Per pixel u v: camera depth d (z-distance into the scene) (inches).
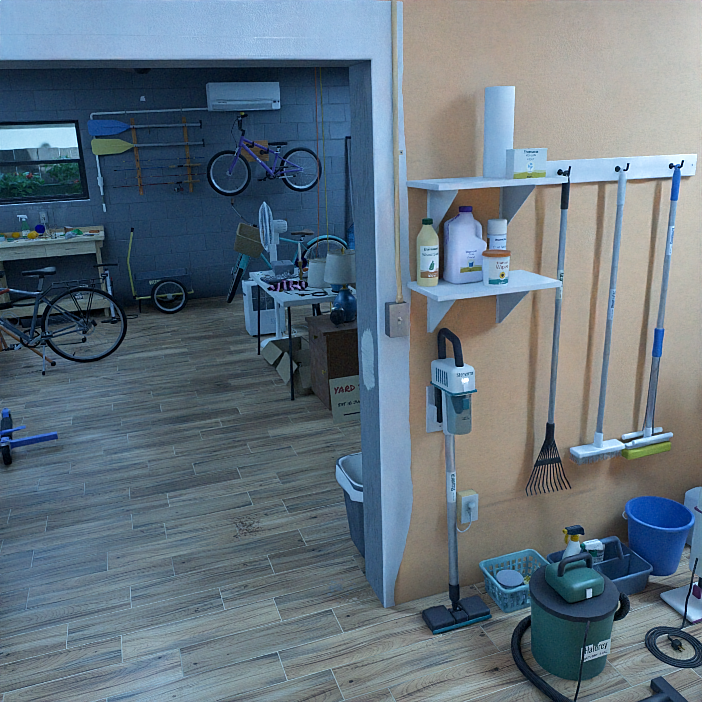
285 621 103.23
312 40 77.83
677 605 101.58
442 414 95.18
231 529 128.38
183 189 301.43
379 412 95.30
